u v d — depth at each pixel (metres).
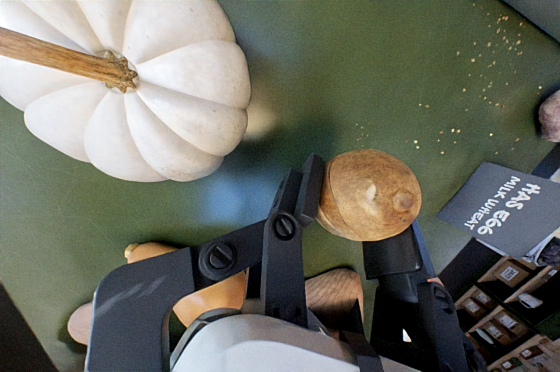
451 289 2.911
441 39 0.143
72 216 0.141
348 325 0.244
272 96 0.134
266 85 0.129
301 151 0.160
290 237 0.056
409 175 0.067
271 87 0.131
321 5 0.115
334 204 0.072
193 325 0.054
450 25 0.140
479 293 2.867
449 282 2.752
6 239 0.137
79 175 0.129
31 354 1.426
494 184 0.216
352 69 0.138
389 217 0.064
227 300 0.146
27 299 0.166
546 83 0.189
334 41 0.126
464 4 0.135
